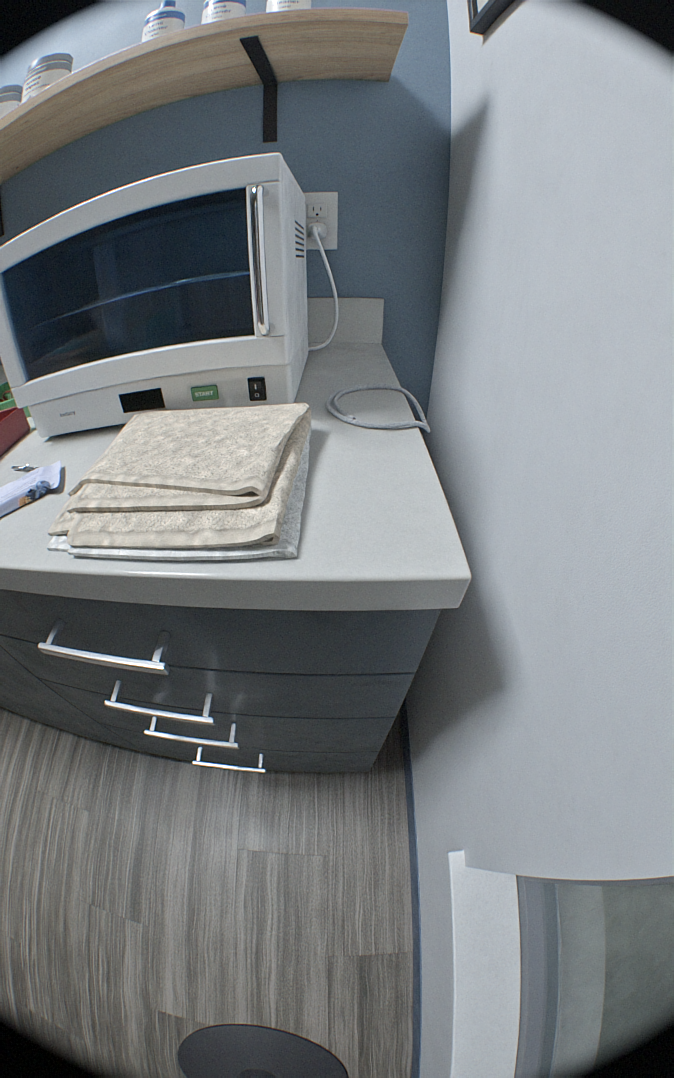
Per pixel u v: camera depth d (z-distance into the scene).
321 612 0.271
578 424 0.238
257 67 0.184
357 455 0.309
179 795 0.791
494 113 0.188
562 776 0.224
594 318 0.190
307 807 0.800
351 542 0.232
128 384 0.328
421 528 0.242
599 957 0.310
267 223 0.216
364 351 0.569
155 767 0.843
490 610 0.426
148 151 0.313
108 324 0.442
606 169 0.107
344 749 0.598
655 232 0.101
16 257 0.183
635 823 0.126
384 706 0.424
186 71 0.157
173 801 0.775
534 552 0.321
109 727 0.628
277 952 0.474
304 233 0.372
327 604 0.228
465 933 0.281
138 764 0.841
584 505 0.239
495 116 0.190
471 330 0.442
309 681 0.364
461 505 0.543
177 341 0.446
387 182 0.404
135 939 0.424
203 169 0.172
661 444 0.152
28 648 0.366
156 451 0.264
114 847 0.631
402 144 0.346
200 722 0.373
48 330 0.318
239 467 0.241
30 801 0.654
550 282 0.233
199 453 0.258
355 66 0.200
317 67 0.202
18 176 0.245
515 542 0.363
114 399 0.338
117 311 0.430
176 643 0.313
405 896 0.604
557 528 0.280
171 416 0.313
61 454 0.336
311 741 0.554
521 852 0.247
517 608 0.353
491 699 0.398
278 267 0.246
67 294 0.331
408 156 0.363
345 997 0.367
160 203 0.190
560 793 0.220
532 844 0.234
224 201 0.273
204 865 0.648
